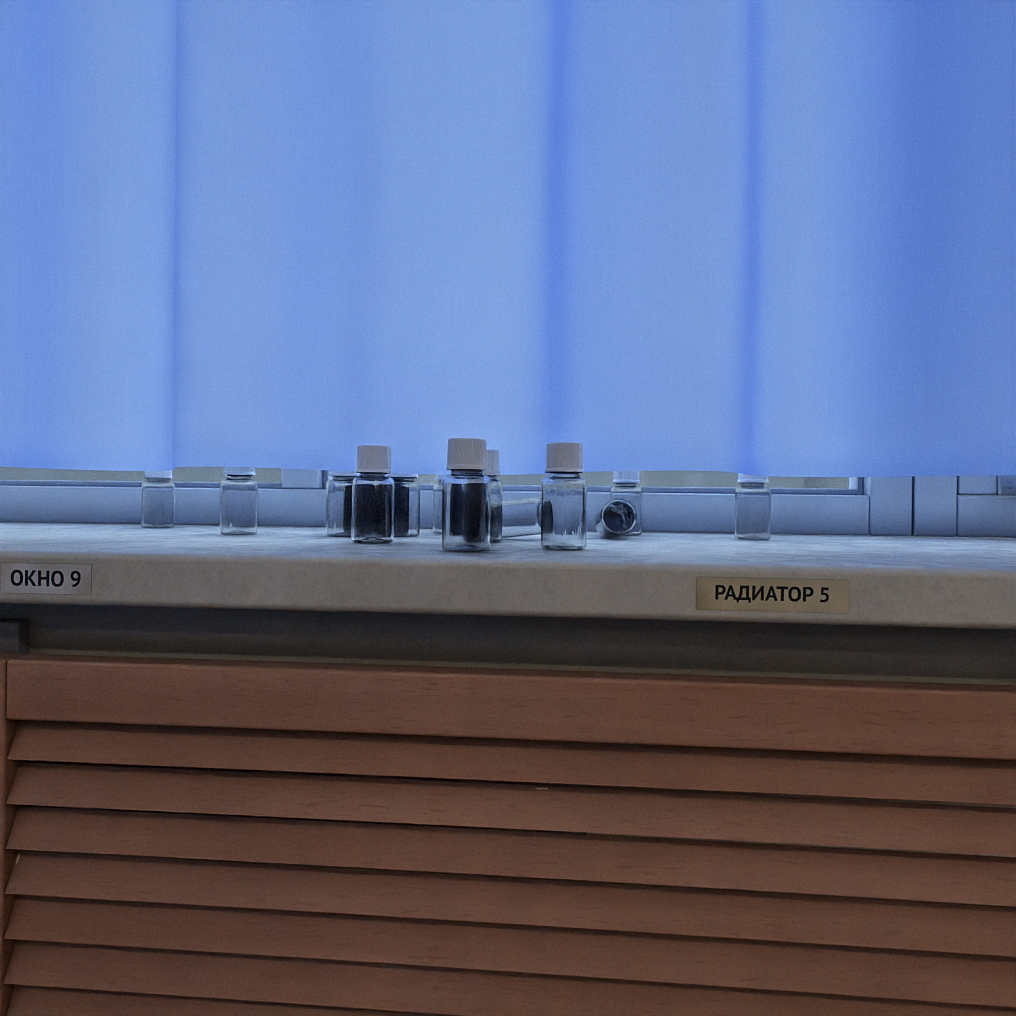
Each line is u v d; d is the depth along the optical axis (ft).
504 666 1.735
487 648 1.739
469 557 1.624
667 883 1.542
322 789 1.632
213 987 1.635
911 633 1.656
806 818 1.537
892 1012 1.528
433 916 1.586
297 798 1.628
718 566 1.532
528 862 1.578
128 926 1.660
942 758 1.529
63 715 1.650
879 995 1.505
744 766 1.549
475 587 1.570
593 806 1.577
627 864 1.563
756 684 1.523
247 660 1.790
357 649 1.766
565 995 1.581
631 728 1.541
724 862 1.552
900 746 1.494
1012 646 1.637
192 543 1.998
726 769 1.549
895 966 1.525
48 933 1.666
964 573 1.487
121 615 1.818
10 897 1.689
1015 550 2.146
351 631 1.767
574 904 1.576
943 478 3.006
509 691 1.563
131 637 1.815
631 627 1.710
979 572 1.486
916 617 1.492
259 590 1.611
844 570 1.508
